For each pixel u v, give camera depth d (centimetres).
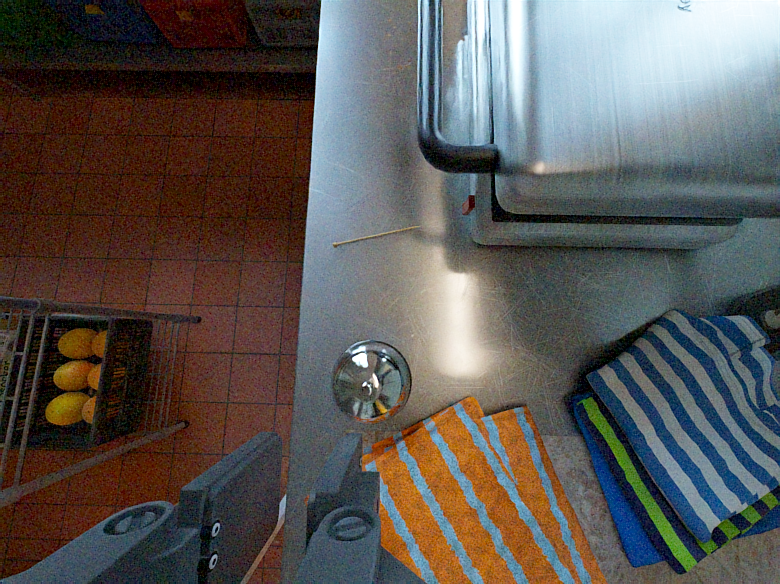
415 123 34.9
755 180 19.0
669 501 26.1
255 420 116.0
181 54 117.6
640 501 26.4
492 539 25.4
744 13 20.5
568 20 20.5
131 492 112.5
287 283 123.9
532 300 31.7
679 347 29.0
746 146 19.0
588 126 19.3
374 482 8.2
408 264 32.4
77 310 74.9
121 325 95.1
